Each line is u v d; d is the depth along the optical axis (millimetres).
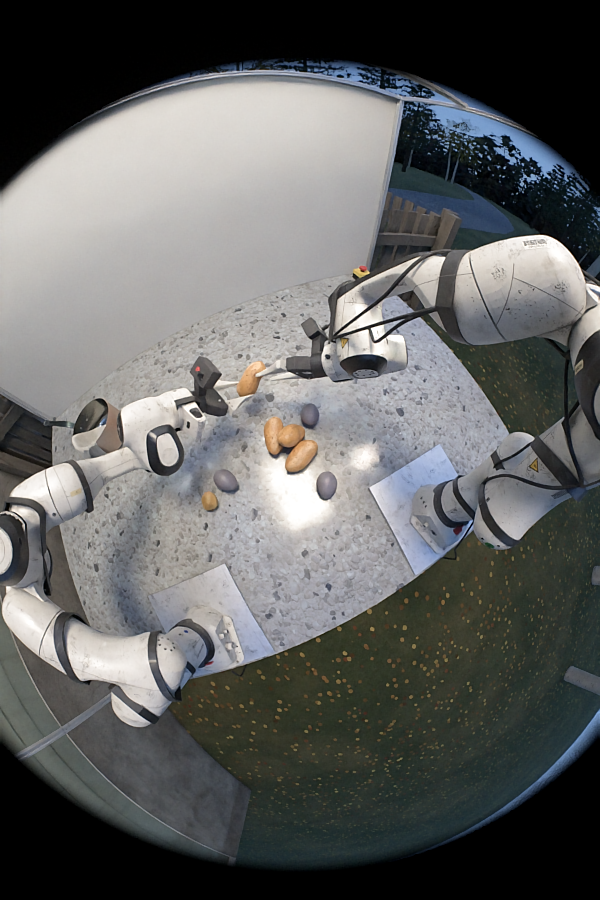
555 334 116
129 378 818
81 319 530
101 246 357
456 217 708
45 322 421
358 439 731
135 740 570
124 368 836
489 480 351
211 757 891
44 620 171
